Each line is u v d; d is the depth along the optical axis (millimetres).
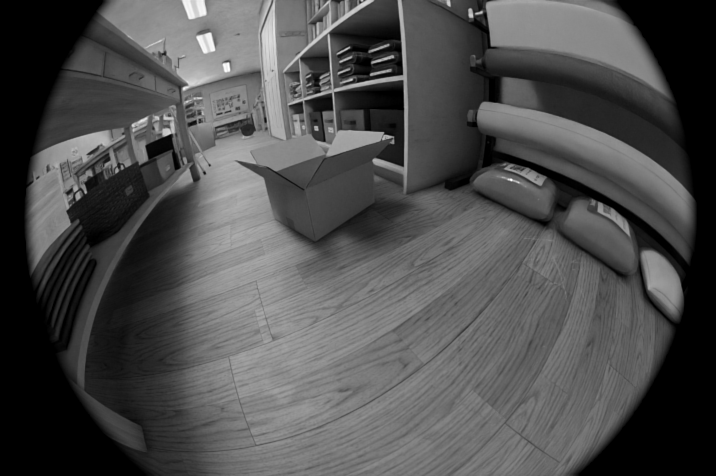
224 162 1917
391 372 284
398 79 662
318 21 1624
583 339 211
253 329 357
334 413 222
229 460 107
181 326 329
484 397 209
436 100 737
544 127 487
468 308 377
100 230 327
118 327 246
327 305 418
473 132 961
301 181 810
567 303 308
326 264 531
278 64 1789
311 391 255
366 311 401
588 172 542
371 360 307
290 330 362
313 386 264
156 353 243
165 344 273
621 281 263
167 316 343
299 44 1777
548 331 272
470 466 105
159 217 868
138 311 324
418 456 146
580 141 379
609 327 186
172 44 1763
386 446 169
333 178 603
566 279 369
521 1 292
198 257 560
